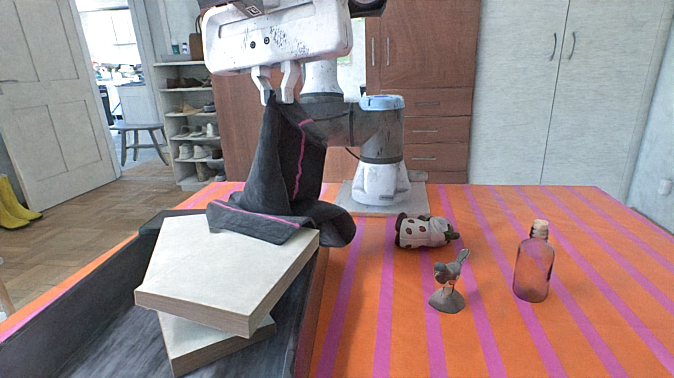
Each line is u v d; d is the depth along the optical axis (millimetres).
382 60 2353
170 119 3112
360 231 646
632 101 2241
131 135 5120
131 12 4280
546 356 364
